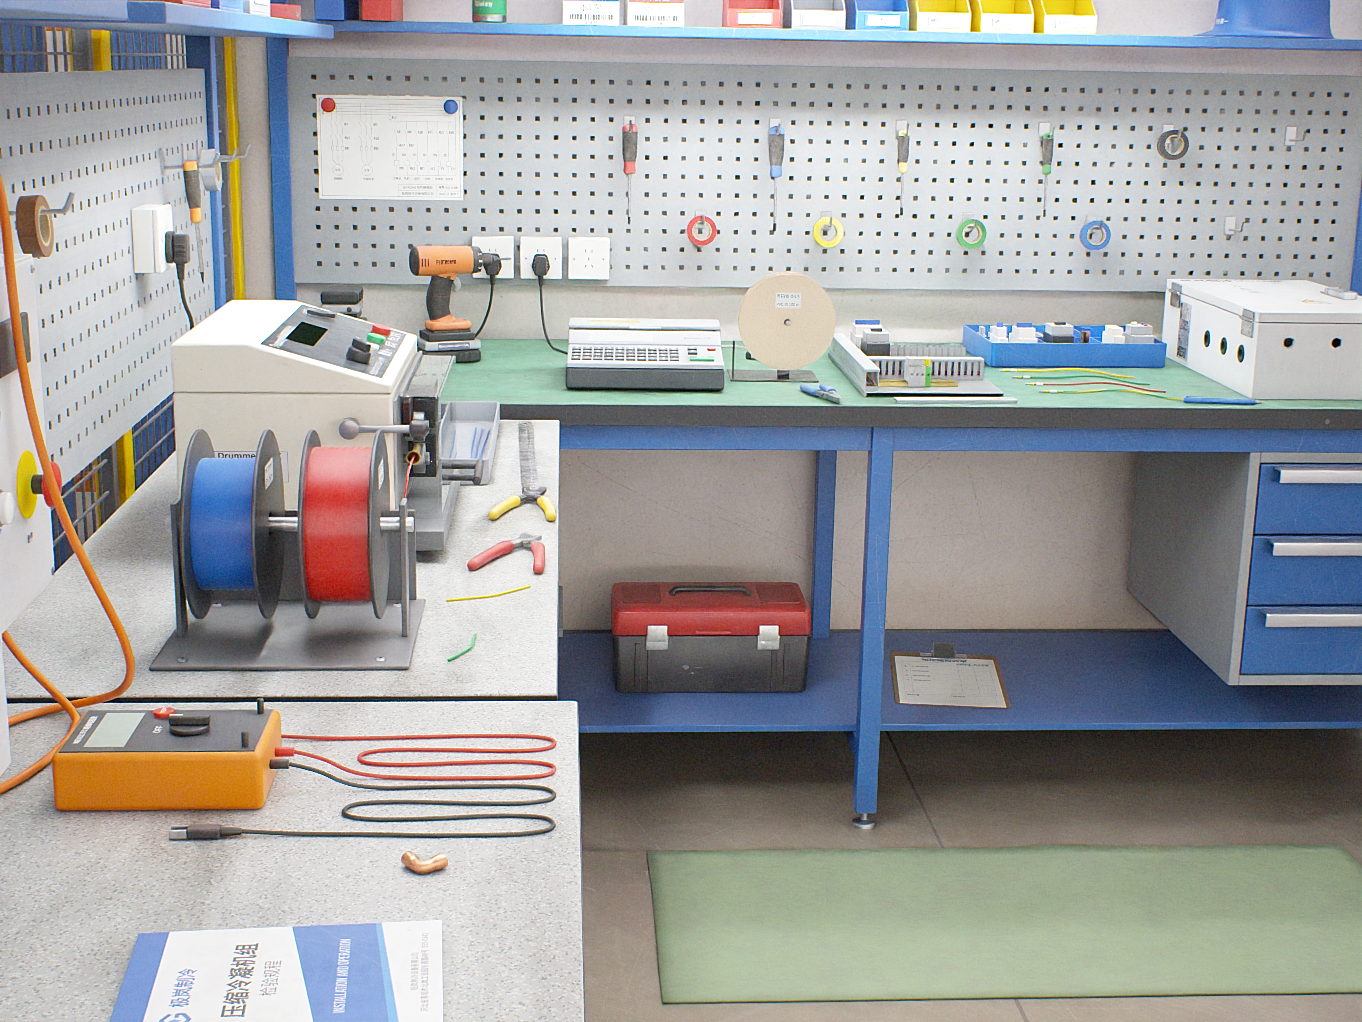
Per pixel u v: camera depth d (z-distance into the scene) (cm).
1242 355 338.6
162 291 260.9
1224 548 345.4
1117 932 304.2
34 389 160.8
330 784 155.6
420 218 380.1
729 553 407.5
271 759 153.1
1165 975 290.0
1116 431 329.7
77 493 395.2
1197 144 386.3
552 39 378.1
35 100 197.4
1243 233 391.6
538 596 211.0
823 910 310.2
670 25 359.2
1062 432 329.2
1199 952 297.8
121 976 122.7
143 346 248.6
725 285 387.4
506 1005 119.8
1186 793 364.4
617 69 375.2
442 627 198.9
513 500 251.4
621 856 330.9
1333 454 333.6
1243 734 397.4
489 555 224.2
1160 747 388.9
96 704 173.6
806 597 411.2
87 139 219.0
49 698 175.8
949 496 407.4
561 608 370.4
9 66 267.2
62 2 132.9
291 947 125.6
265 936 127.1
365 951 125.2
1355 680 344.7
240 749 149.3
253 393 218.3
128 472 281.8
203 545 184.5
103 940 127.6
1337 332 332.6
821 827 345.1
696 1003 279.7
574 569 406.2
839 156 382.3
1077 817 351.8
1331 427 328.5
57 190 206.1
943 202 386.0
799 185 383.2
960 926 305.3
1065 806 356.9
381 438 191.6
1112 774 373.6
